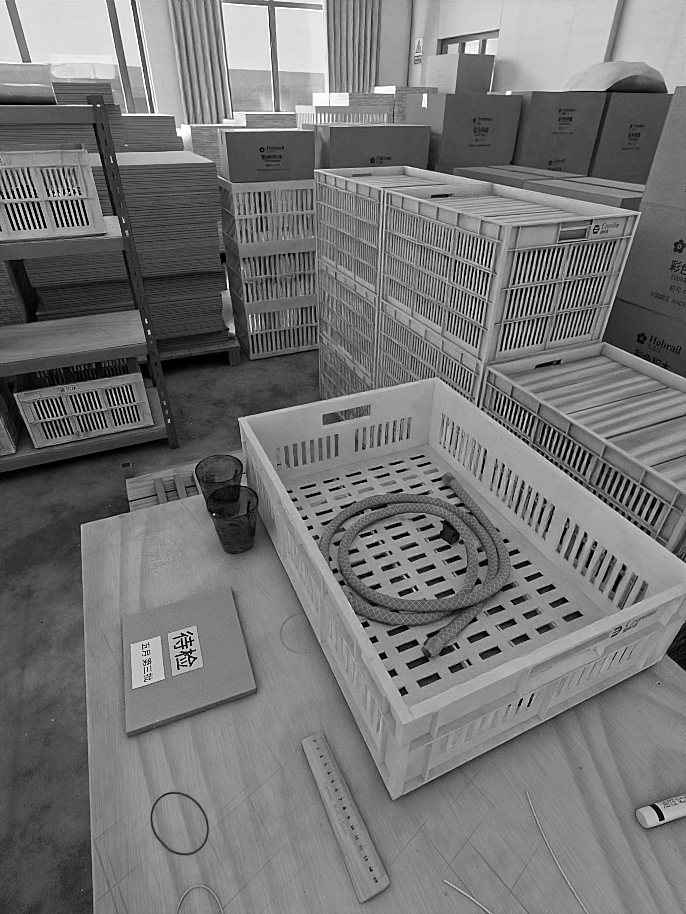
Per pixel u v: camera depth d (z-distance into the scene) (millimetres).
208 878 508
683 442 1249
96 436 2421
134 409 2423
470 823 548
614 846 532
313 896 497
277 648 722
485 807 561
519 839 536
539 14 4854
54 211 1906
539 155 3518
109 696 662
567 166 3652
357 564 854
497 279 1392
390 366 2109
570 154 3610
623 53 4220
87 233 1967
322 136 3020
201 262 2985
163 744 613
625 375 1550
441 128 3177
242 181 2893
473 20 5622
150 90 5962
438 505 939
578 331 1637
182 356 3193
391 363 2096
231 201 2922
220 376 3228
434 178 2291
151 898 495
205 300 3105
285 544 827
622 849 530
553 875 512
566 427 1296
